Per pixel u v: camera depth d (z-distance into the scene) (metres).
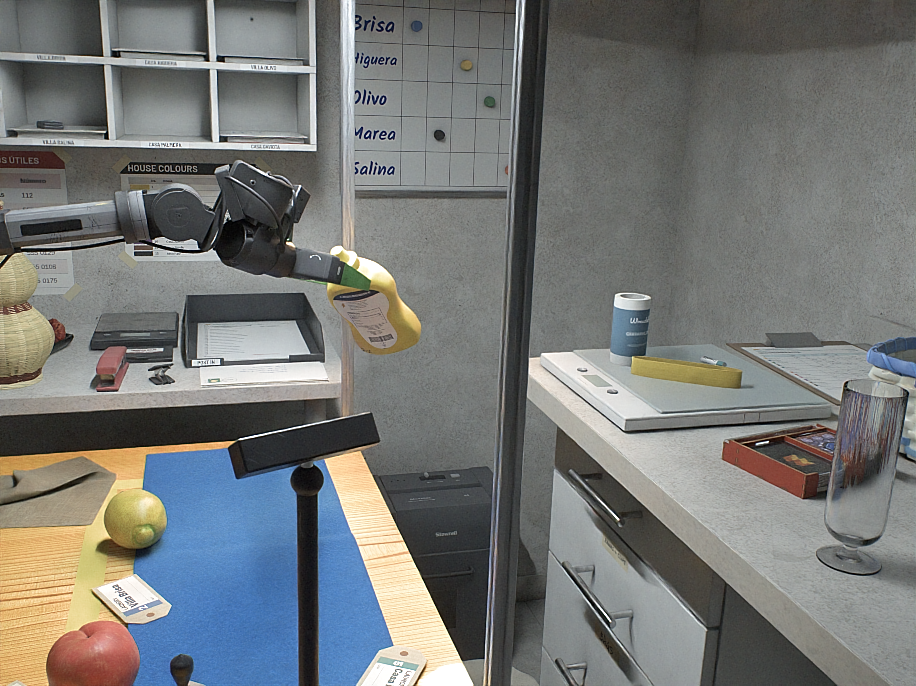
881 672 0.677
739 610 1.070
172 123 1.908
